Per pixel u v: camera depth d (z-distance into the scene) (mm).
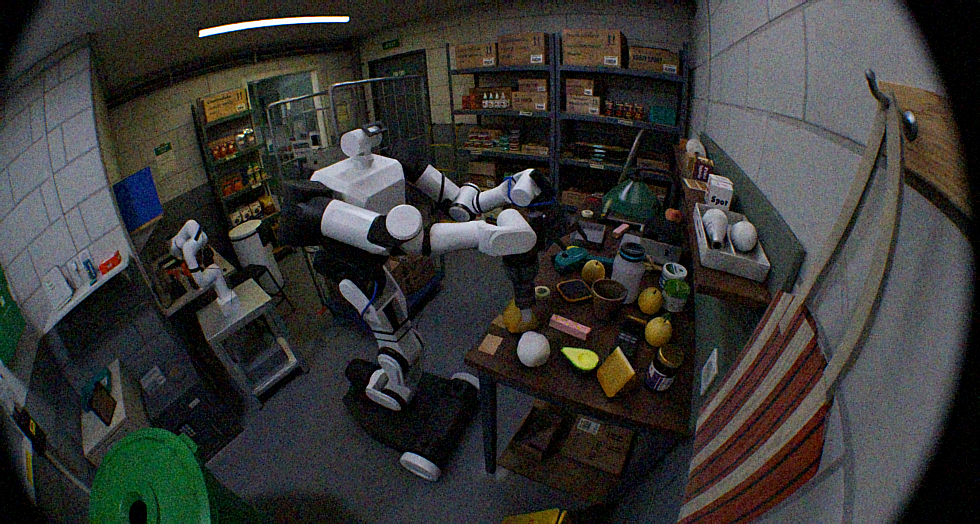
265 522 680
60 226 553
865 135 124
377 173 829
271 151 5072
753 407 252
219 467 1157
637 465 733
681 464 532
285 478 1202
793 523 103
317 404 1652
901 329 65
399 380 1185
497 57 2358
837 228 158
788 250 320
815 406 133
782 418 180
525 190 888
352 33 3118
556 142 2401
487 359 829
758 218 469
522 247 708
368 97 3815
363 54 3494
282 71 2816
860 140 137
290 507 1061
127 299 999
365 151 796
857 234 158
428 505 1154
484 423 1025
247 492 1074
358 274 986
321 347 2077
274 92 4929
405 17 2787
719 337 574
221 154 2331
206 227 2589
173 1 702
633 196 795
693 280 1033
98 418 567
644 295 901
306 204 657
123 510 254
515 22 2442
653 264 1156
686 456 527
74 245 650
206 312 1436
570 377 751
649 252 1161
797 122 310
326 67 3309
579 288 1038
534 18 2337
